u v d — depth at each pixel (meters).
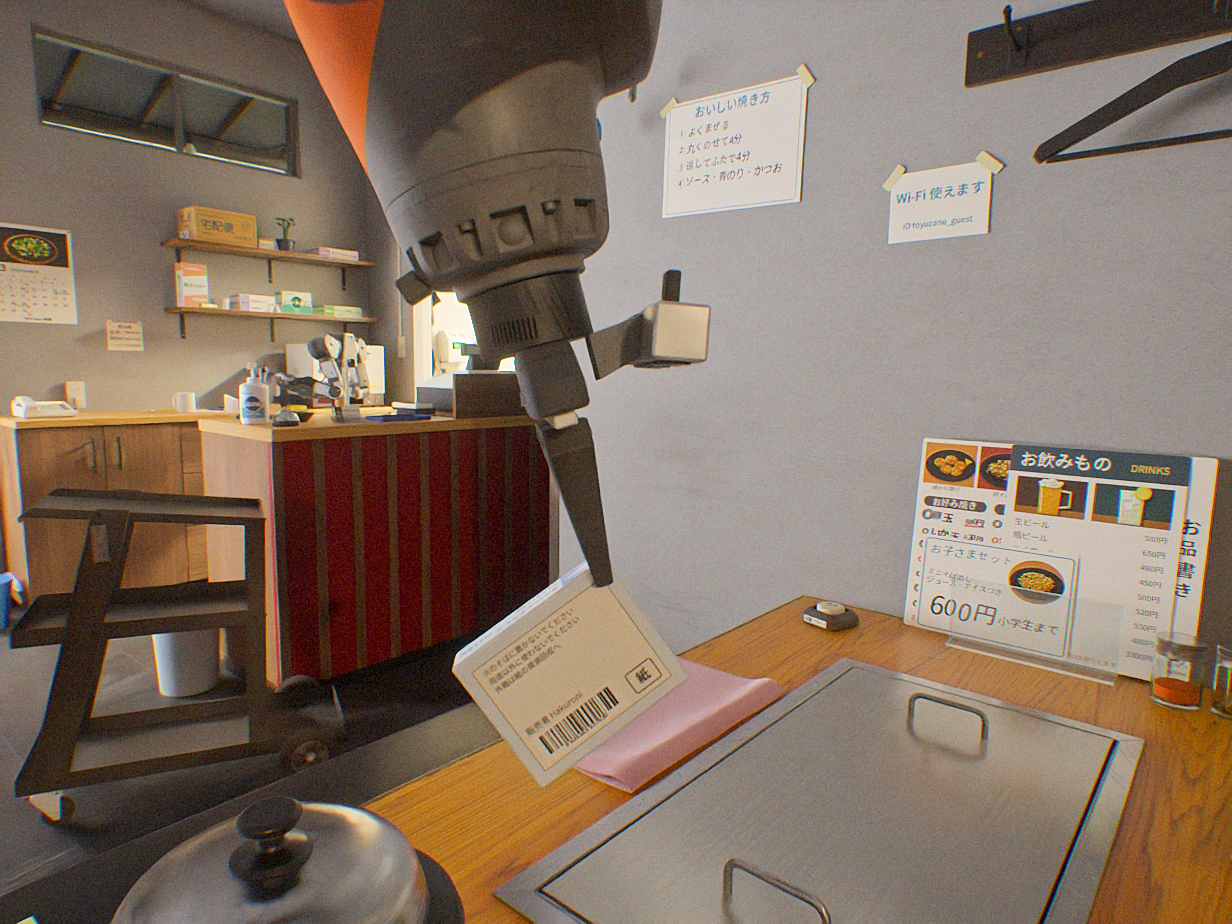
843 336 1.271
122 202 3.577
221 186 3.902
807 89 1.275
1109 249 1.018
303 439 2.344
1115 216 1.010
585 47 0.312
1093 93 1.014
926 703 0.909
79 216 3.454
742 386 1.407
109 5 3.464
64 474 3.143
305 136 4.209
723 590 1.475
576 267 0.343
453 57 0.290
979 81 1.088
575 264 0.342
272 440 2.270
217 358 3.968
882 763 0.768
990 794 0.715
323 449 2.399
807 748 0.796
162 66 3.687
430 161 0.303
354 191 4.462
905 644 1.117
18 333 3.326
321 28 0.301
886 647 1.103
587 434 0.331
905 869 0.605
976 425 1.147
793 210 1.310
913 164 1.173
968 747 0.804
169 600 2.066
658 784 0.725
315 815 0.521
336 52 0.302
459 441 2.819
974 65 1.090
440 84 0.293
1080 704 0.923
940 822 0.669
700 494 1.491
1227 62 0.886
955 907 0.563
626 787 0.717
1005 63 1.064
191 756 1.874
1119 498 1.014
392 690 2.550
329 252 4.203
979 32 1.082
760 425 1.390
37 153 3.316
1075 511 1.046
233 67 3.891
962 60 1.115
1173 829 0.672
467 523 2.885
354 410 2.558
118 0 3.488
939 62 1.136
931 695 0.859
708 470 1.474
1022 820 0.674
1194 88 0.945
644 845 0.630
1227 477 0.957
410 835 0.646
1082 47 1.003
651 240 1.515
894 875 0.598
